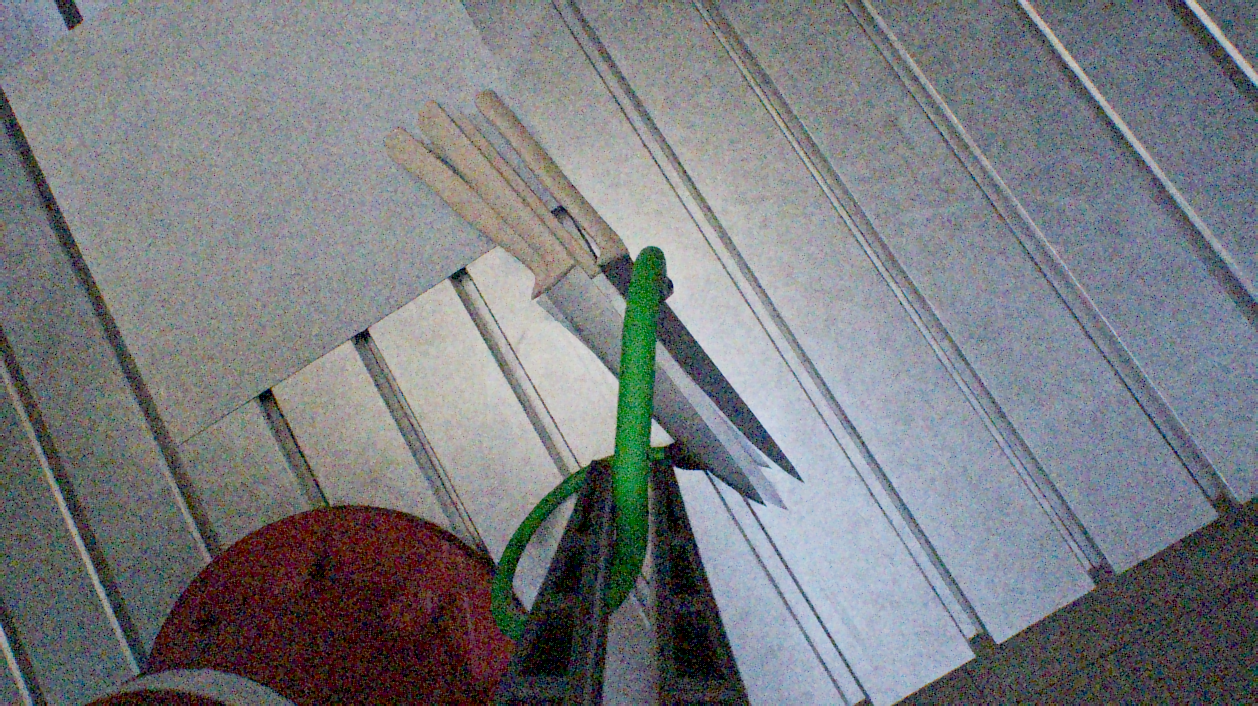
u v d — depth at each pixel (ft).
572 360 0.809
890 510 0.785
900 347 0.766
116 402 0.875
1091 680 2.801
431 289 0.840
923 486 0.747
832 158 0.798
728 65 0.826
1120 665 2.794
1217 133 0.750
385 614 0.708
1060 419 0.737
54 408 0.885
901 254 0.777
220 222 0.882
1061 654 2.825
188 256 0.883
